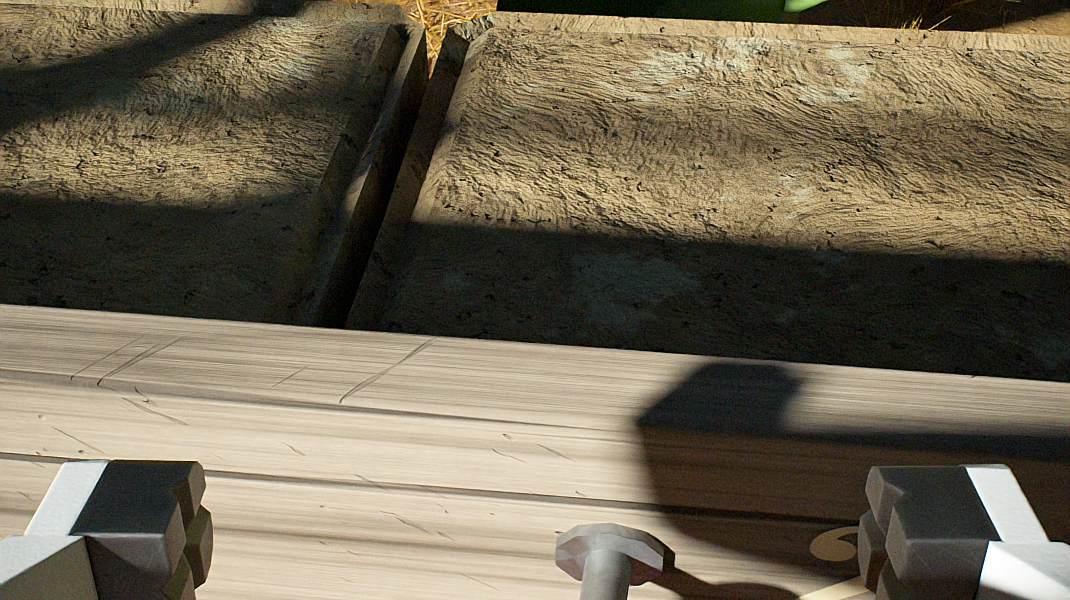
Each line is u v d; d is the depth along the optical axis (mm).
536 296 582
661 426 248
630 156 657
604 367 259
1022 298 574
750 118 677
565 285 587
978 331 560
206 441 269
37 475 286
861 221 615
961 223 612
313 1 780
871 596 280
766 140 663
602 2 2187
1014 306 571
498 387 256
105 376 260
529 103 693
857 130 667
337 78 715
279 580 307
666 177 643
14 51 741
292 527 289
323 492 277
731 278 588
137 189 646
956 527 146
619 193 635
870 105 683
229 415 261
